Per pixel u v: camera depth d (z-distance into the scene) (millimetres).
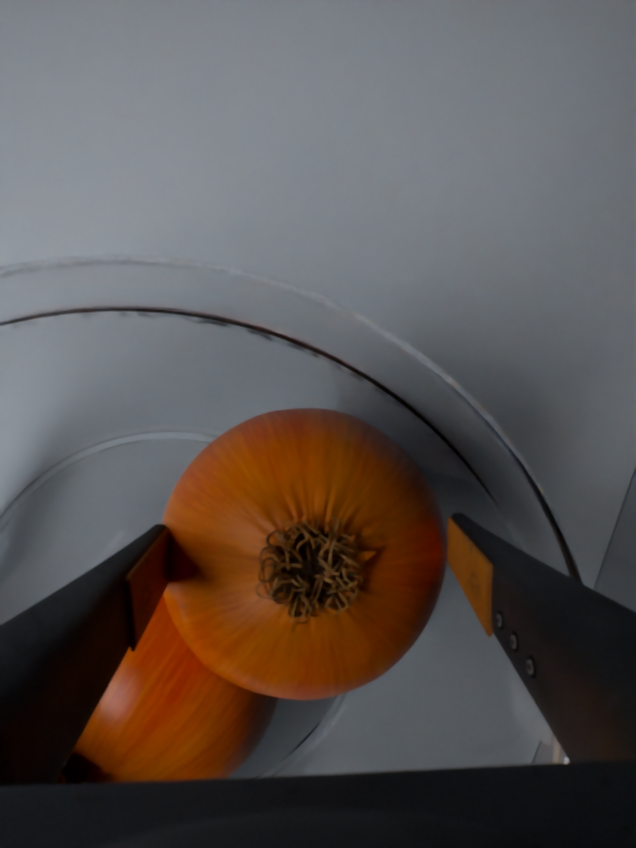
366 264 265
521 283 274
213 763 197
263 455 162
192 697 191
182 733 189
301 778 61
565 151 272
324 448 162
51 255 250
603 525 288
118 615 126
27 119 245
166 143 252
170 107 251
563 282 276
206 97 252
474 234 270
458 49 263
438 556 169
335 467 159
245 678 163
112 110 248
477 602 142
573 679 92
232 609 152
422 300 269
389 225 265
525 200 271
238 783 60
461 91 264
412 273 268
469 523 162
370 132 261
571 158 272
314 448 162
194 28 249
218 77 252
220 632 156
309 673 157
